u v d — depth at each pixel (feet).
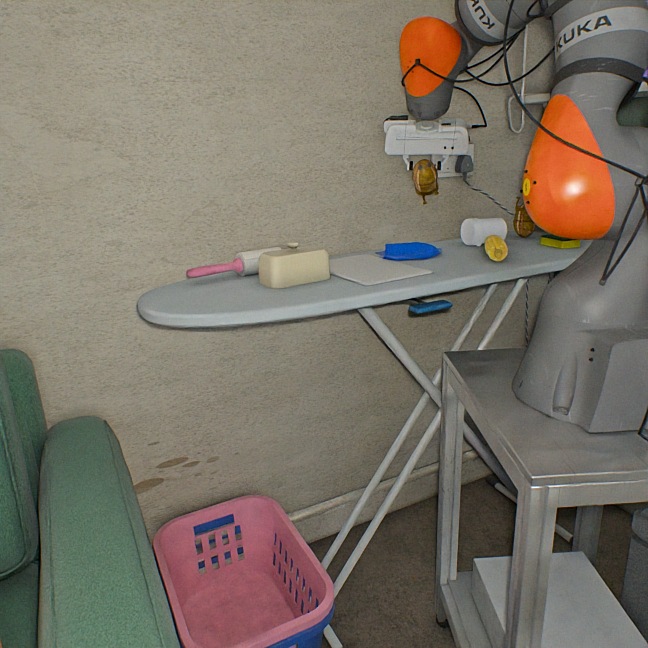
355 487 5.638
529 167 2.756
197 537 4.744
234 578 4.941
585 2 2.636
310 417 5.150
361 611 4.672
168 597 3.874
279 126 4.284
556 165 2.611
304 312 3.229
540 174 2.668
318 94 4.359
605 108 2.574
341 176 4.640
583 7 2.646
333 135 4.509
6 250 3.663
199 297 3.451
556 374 2.898
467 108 5.038
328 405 5.208
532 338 3.123
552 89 2.843
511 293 4.611
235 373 4.674
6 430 3.045
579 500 2.472
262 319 3.159
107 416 4.269
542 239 4.681
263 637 3.513
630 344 2.587
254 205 4.360
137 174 3.908
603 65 2.583
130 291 4.099
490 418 2.931
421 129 4.242
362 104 4.554
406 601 4.756
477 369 3.543
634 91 2.756
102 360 4.139
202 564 4.817
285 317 3.198
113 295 4.051
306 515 5.379
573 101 2.624
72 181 3.733
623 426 2.724
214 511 4.778
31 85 3.486
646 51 2.623
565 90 2.683
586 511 4.195
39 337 3.897
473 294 5.678
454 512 4.132
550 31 5.238
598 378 2.689
